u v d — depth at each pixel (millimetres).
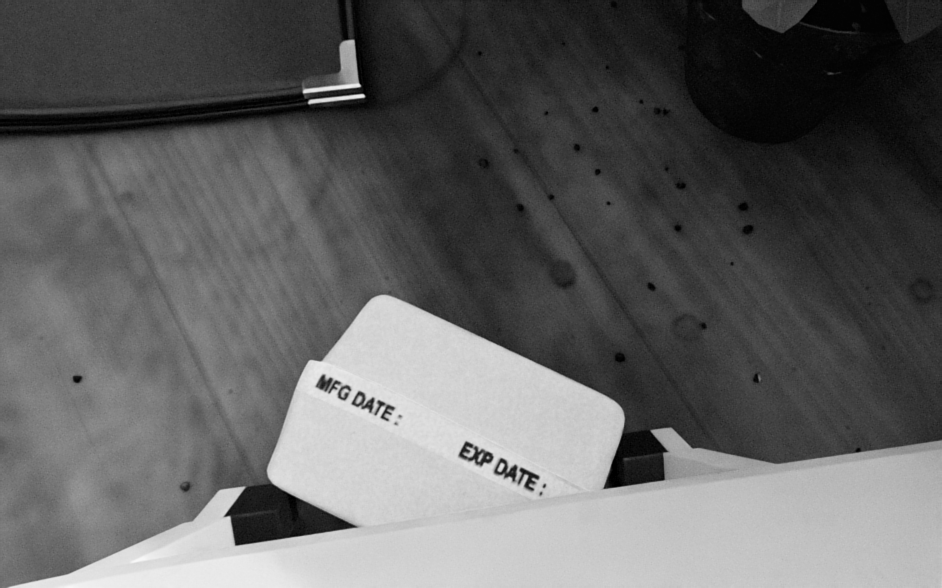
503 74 275
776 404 242
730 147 273
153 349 232
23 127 247
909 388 248
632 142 270
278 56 254
